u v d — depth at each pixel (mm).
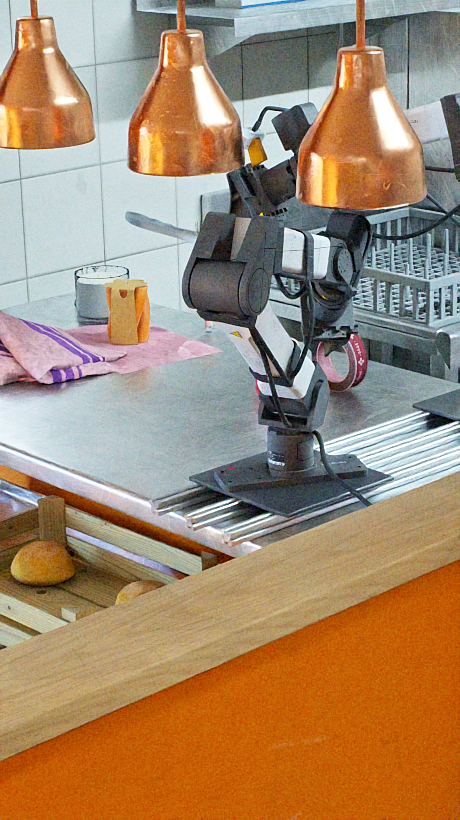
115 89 3573
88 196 3585
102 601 2475
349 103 2342
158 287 3768
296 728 1726
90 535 2583
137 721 1573
